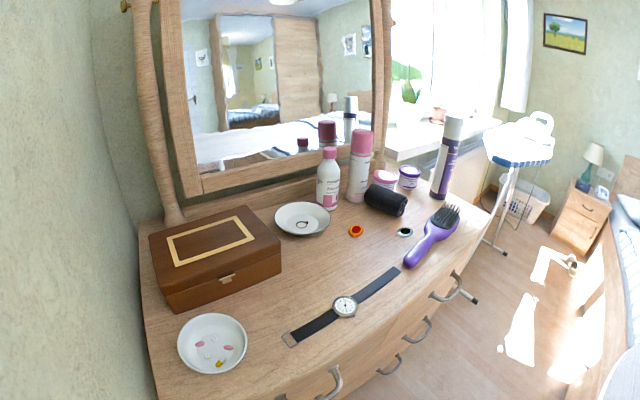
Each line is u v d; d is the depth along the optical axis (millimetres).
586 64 815
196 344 242
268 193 529
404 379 701
